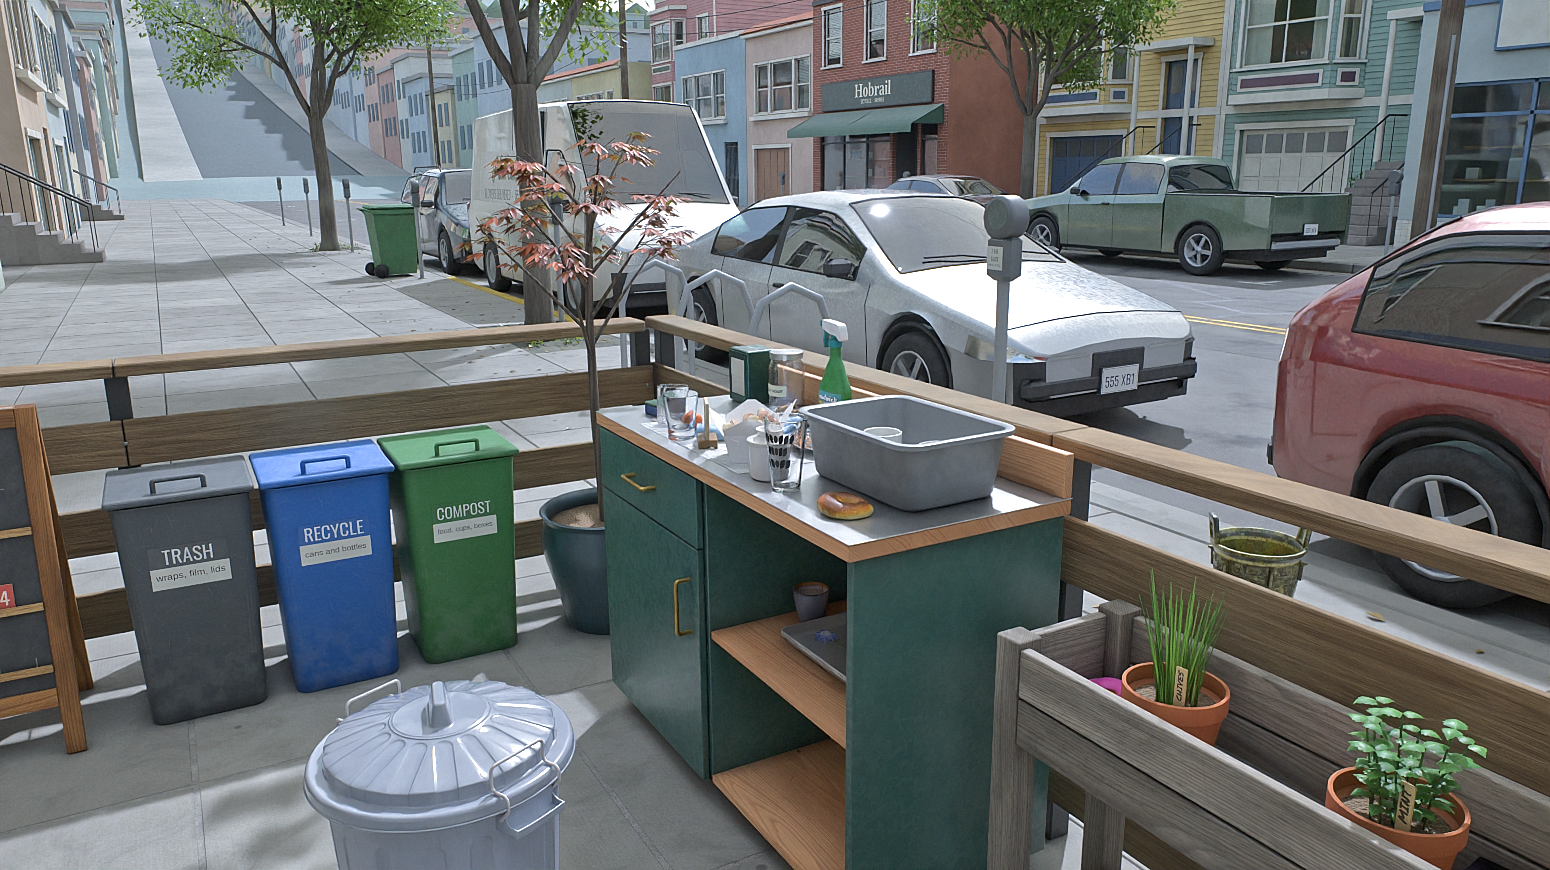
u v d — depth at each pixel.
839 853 2.251
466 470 3.229
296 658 3.124
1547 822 1.380
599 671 3.276
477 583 3.333
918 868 2.113
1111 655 1.974
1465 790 1.467
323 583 3.099
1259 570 3.027
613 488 2.840
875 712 1.971
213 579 2.948
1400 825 1.361
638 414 2.835
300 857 2.400
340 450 3.272
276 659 3.376
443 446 3.308
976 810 2.161
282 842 2.454
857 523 1.952
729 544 2.436
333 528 3.075
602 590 3.440
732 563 2.451
